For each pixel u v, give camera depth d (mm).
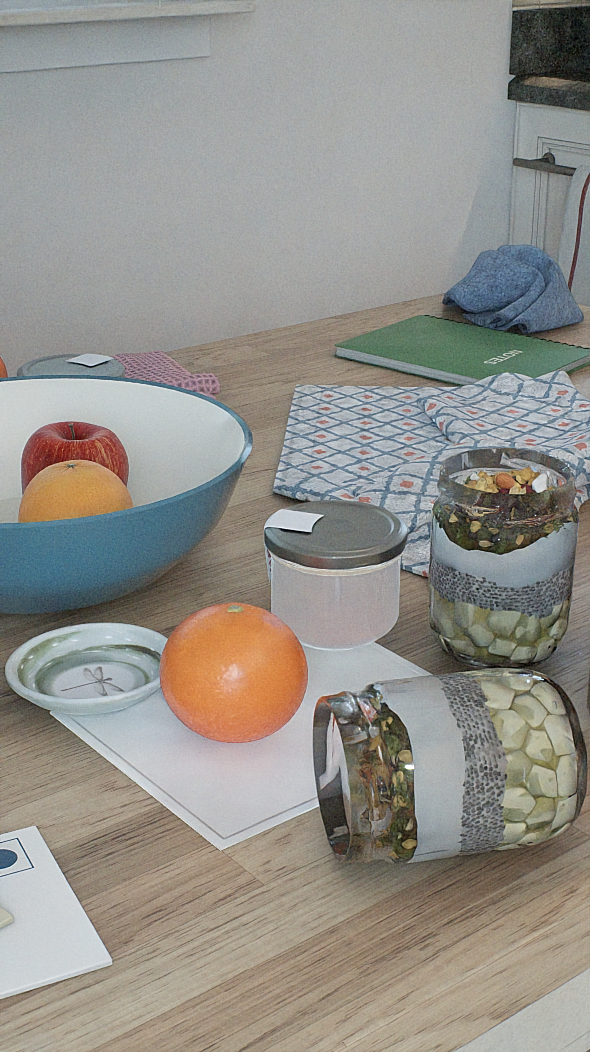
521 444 1083
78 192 1982
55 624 918
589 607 940
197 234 2124
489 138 2427
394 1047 601
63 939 636
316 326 1552
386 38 2228
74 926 644
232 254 2174
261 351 1467
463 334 1480
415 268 2414
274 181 2181
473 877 681
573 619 924
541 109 2399
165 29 1972
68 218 1985
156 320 2126
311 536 868
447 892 671
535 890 672
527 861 692
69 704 780
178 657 757
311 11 2127
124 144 2003
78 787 750
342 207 2277
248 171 2146
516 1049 735
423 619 924
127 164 2016
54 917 649
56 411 1104
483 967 625
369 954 632
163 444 1080
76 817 726
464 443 1100
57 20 1758
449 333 1484
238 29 2060
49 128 1926
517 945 638
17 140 1903
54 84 1911
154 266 2095
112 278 2058
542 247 2480
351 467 1159
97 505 923
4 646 891
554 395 1300
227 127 2099
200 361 1436
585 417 1246
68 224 1988
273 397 1333
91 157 1978
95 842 707
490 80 2388
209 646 750
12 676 807
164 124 2033
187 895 669
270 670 750
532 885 676
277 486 1107
